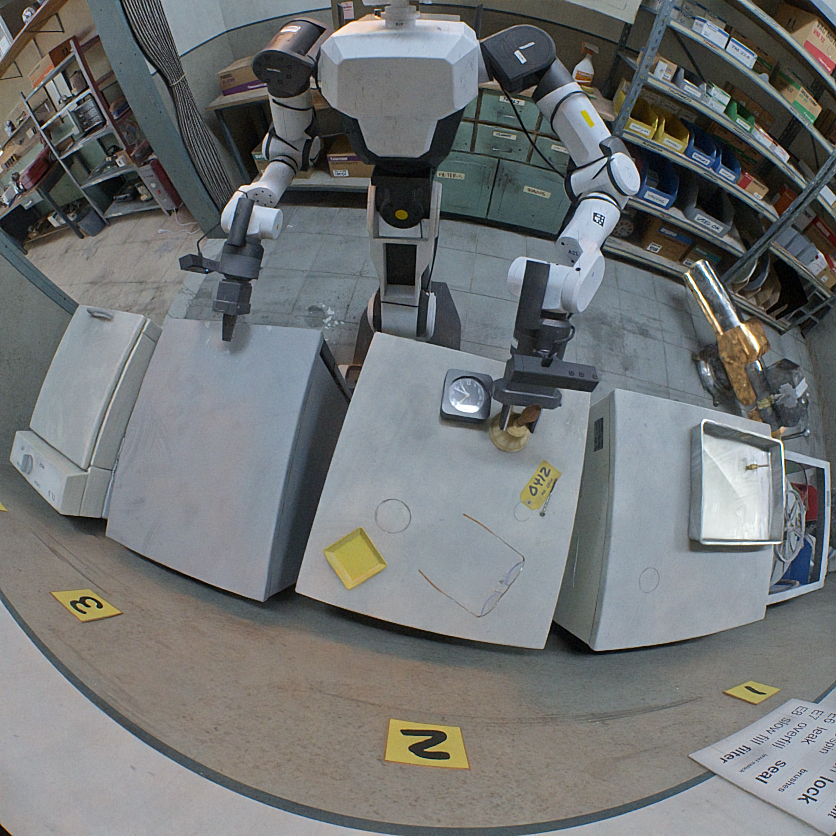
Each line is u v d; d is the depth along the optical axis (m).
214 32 0.848
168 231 1.922
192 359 0.677
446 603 0.548
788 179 0.972
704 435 0.642
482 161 1.445
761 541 0.530
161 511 0.572
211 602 0.572
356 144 0.539
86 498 0.579
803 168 0.733
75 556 0.439
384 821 0.149
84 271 1.849
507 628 0.533
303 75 0.396
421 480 0.615
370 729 0.309
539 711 0.387
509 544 0.582
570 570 0.717
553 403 0.539
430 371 0.680
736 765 0.112
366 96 0.414
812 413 1.602
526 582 0.560
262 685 0.347
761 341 1.229
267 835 0.095
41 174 1.143
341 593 0.548
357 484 0.610
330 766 0.220
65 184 1.769
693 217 1.357
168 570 0.645
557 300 0.442
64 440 0.580
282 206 1.954
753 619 0.498
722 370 1.510
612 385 1.602
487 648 0.673
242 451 0.618
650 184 1.424
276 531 0.587
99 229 1.966
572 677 0.515
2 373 0.590
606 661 0.589
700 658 0.513
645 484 0.611
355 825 0.137
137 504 0.572
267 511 0.586
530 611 0.543
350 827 0.133
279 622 0.596
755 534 0.565
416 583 0.558
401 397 0.662
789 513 0.845
